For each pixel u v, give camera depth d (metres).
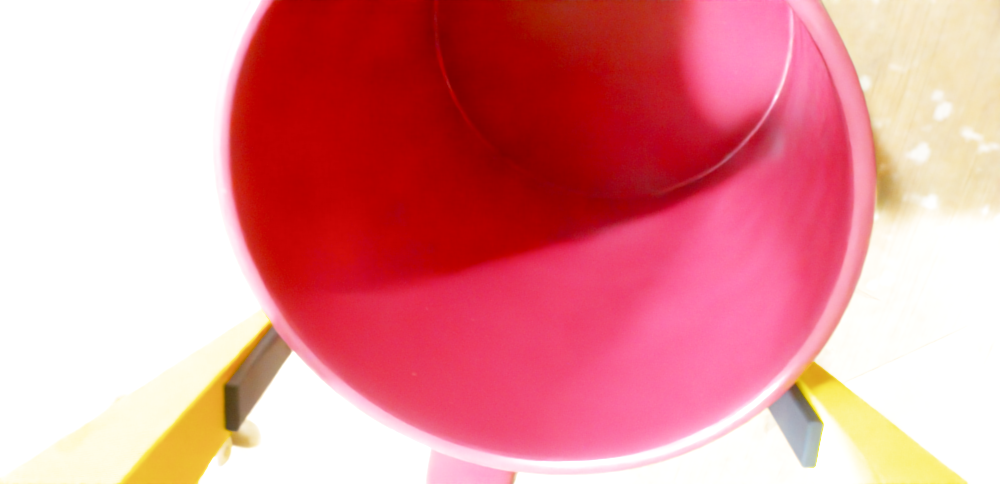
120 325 0.263
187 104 0.227
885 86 0.191
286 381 0.259
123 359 0.269
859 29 0.187
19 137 0.243
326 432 0.264
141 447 0.093
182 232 0.244
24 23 0.227
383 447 0.261
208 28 0.217
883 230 0.204
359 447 0.263
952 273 0.205
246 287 0.248
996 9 0.179
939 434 0.223
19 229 0.256
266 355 0.129
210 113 0.227
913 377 0.218
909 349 0.215
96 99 0.232
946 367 0.215
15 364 0.280
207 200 0.238
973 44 0.183
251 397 0.123
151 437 0.095
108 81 0.229
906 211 0.201
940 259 0.204
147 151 0.236
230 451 0.264
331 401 0.258
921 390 0.219
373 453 0.263
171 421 0.100
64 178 0.245
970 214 0.198
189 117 0.229
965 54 0.184
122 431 0.096
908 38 0.185
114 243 0.251
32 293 0.266
